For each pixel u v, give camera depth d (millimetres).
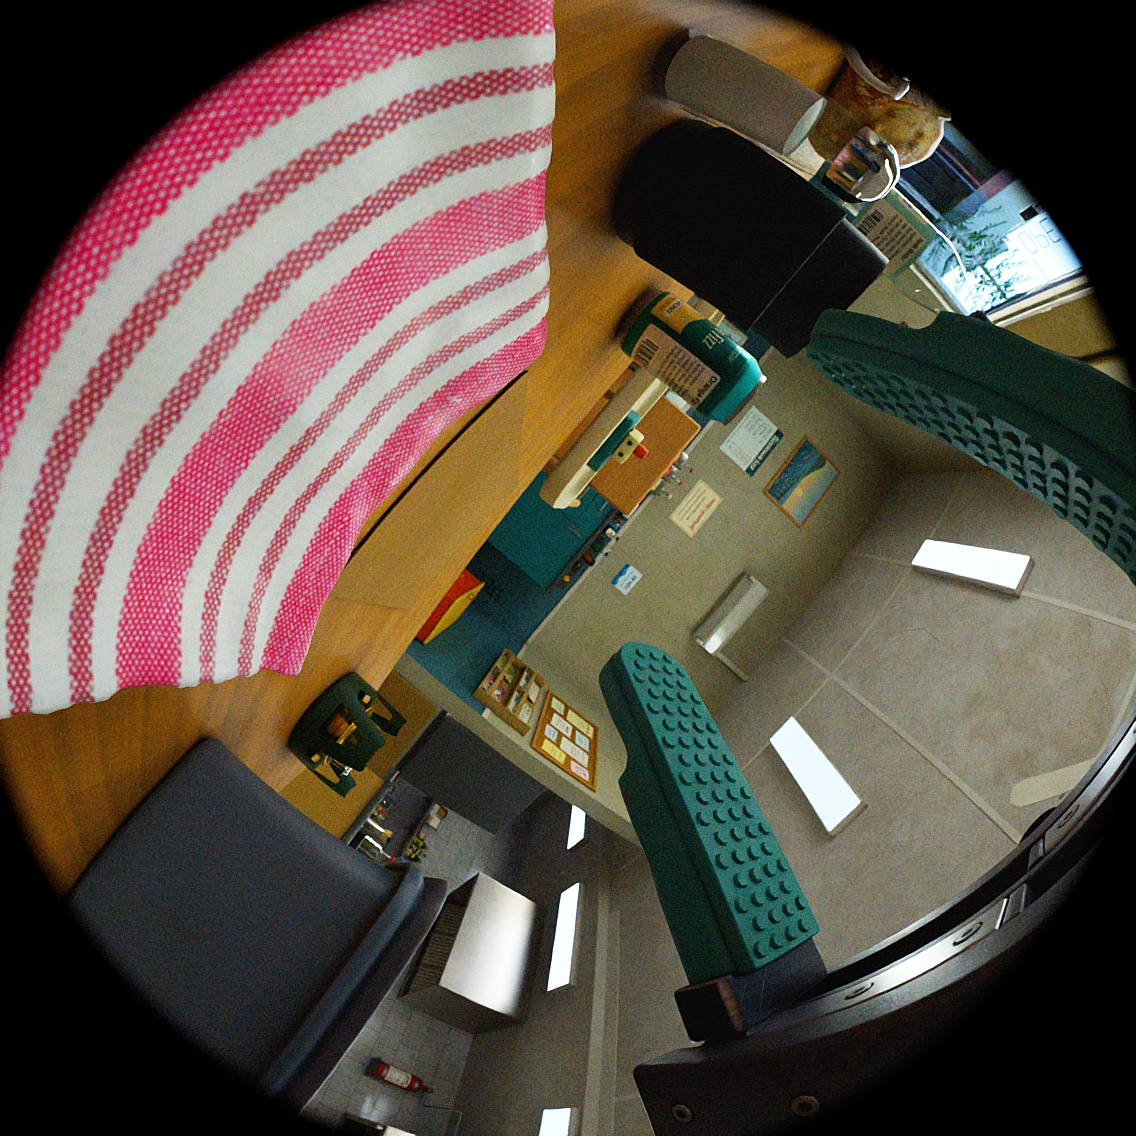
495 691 3090
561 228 130
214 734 160
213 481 73
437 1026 2236
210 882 106
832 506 3881
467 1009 2203
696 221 123
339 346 81
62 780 54
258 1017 73
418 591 371
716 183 108
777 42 61
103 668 51
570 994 2229
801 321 135
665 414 1001
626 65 61
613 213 147
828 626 3507
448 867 4232
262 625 112
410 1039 1958
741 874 52
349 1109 935
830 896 1579
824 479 3835
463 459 239
